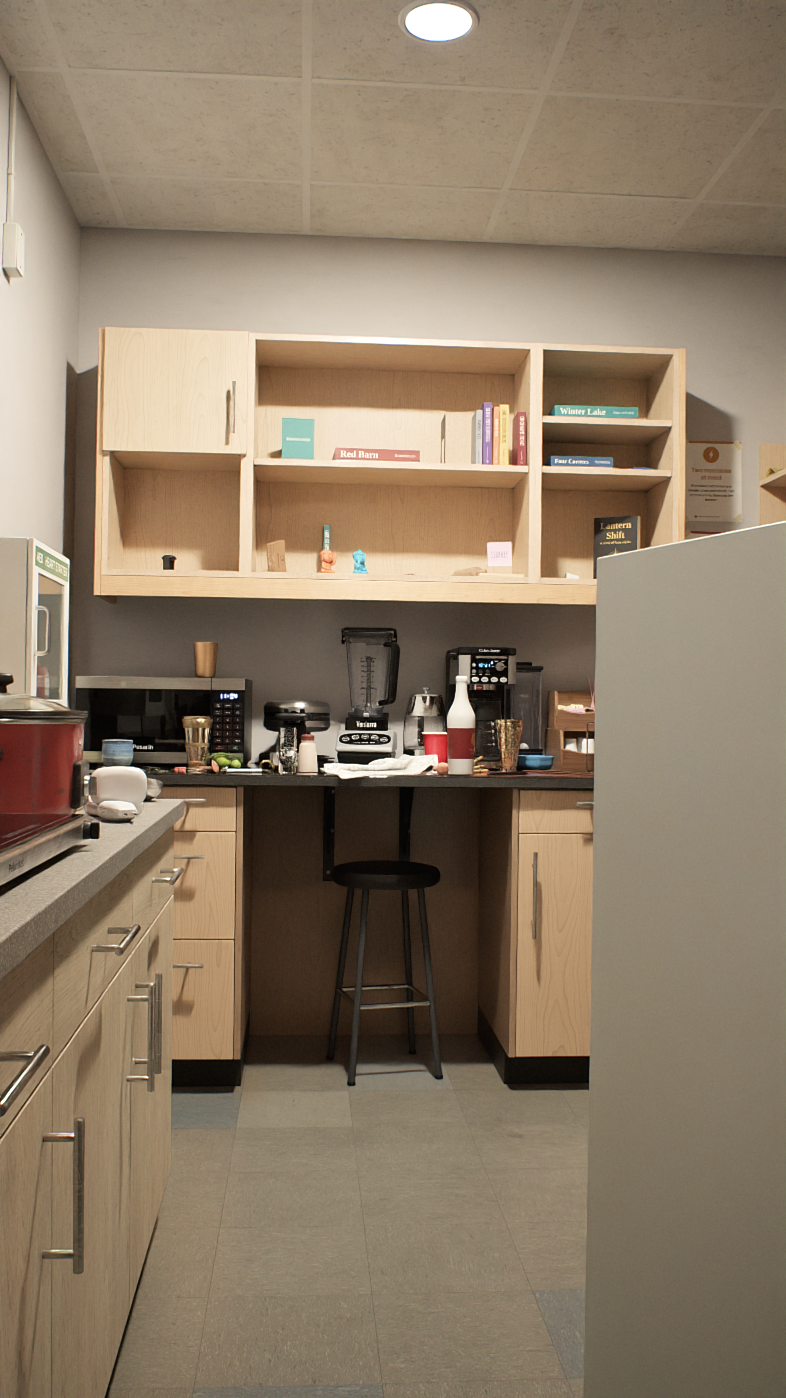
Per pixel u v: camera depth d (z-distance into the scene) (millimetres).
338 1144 3033
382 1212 2623
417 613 4098
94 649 4019
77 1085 1492
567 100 3140
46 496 3579
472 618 4112
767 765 1340
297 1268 2351
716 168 3523
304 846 4054
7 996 1132
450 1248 2449
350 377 4075
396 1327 2128
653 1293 1517
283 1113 3260
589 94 3104
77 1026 1489
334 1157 2944
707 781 1438
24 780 1856
